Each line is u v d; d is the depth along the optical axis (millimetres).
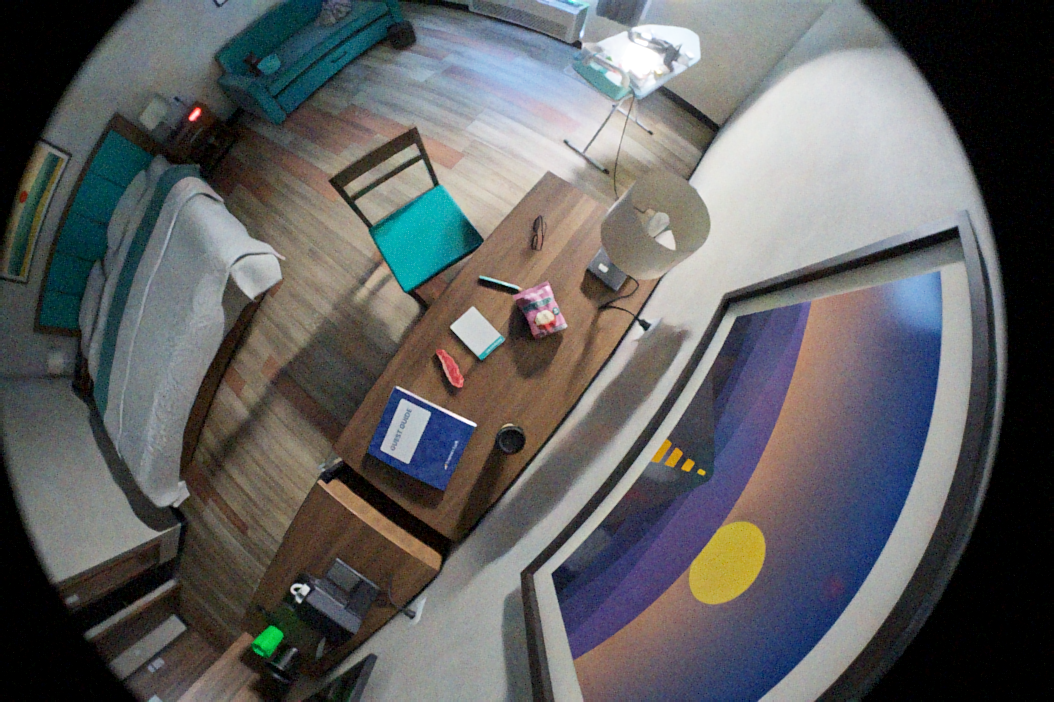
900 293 135
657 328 853
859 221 228
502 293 1079
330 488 973
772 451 246
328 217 1857
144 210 1249
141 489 1125
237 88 1329
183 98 1173
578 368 1069
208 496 1762
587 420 892
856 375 176
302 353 1818
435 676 412
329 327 1825
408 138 1061
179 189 1187
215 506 1759
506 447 939
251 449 1786
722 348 465
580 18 1521
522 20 1722
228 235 1253
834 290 250
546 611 375
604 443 689
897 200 144
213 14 699
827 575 100
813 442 197
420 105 1899
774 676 70
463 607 614
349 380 1812
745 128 1065
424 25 1959
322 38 1481
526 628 352
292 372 1812
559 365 1070
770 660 85
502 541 765
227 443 1786
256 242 1494
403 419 1036
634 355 892
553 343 1073
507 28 1953
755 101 1097
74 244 815
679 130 1902
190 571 1709
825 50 321
